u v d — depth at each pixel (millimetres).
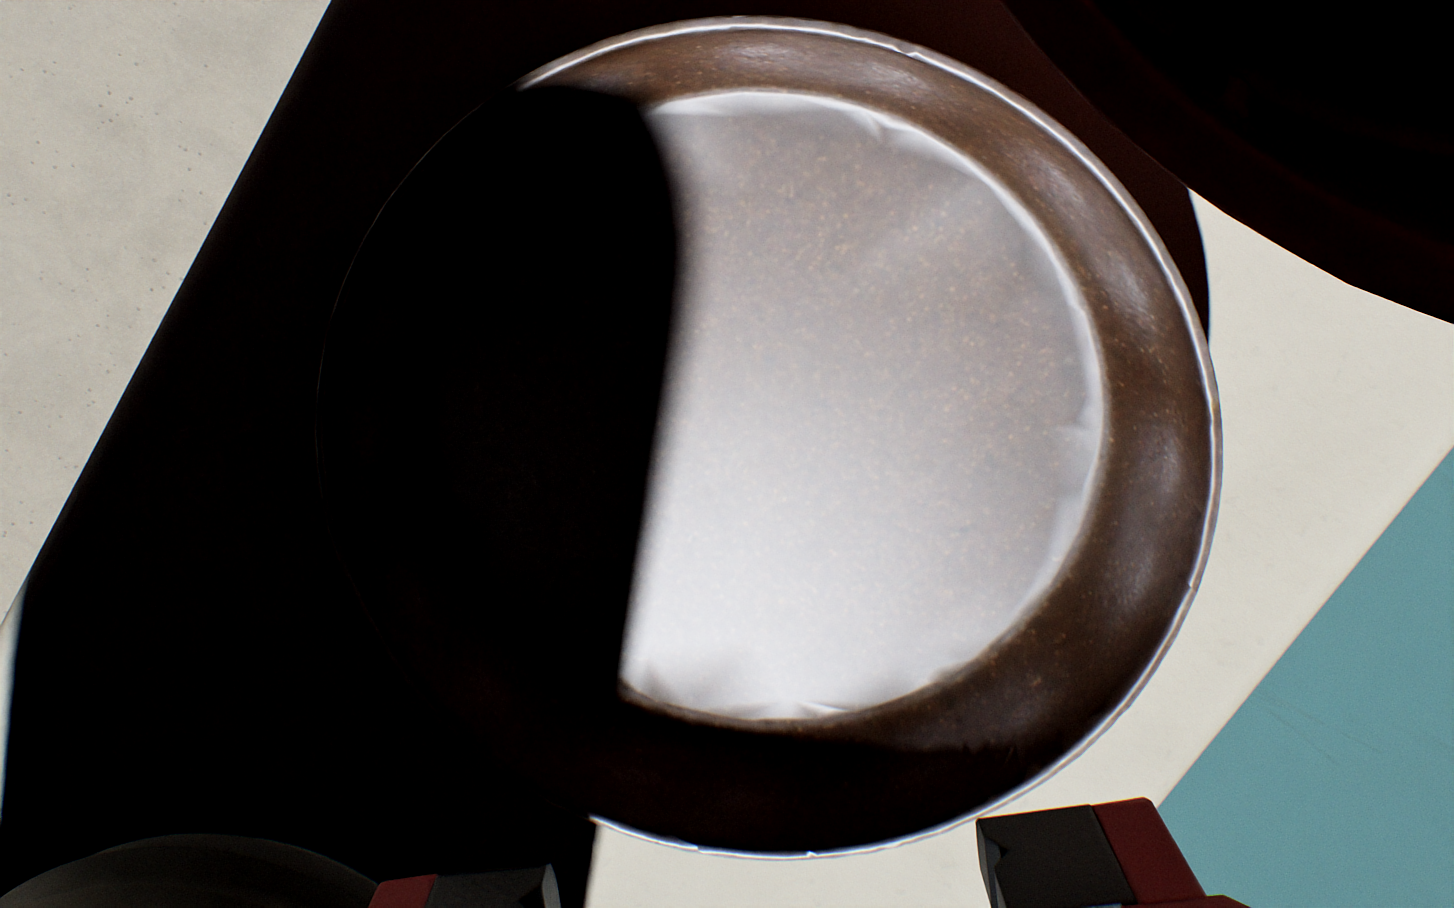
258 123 850
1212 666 307
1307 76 173
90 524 327
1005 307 288
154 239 874
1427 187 147
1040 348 289
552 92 272
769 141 285
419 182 272
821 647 310
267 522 323
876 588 305
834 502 302
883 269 289
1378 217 127
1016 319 288
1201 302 289
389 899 118
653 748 312
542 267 296
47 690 339
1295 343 289
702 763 311
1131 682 280
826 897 330
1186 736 312
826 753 310
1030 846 114
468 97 295
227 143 855
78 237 879
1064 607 298
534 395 303
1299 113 162
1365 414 291
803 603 308
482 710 303
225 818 342
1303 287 287
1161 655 278
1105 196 261
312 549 323
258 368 314
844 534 303
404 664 296
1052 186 273
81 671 337
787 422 299
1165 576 280
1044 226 282
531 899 117
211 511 324
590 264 295
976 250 286
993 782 292
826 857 296
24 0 848
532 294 298
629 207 291
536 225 294
